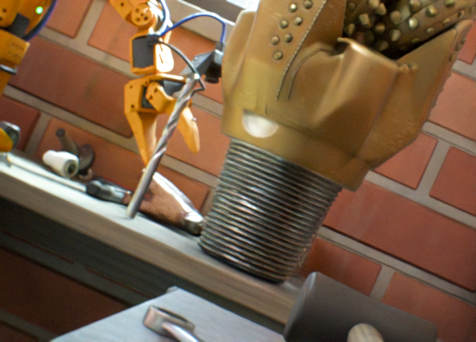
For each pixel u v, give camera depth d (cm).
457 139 168.0
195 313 92.1
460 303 166.3
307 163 121.6
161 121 167.8
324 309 95.2
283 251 124.1
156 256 115.5
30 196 115.9
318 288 95.7
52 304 165.9
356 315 95.6
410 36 124.3
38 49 168.3
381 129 124.4
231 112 124.5
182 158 167.5
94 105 167.8
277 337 100.6
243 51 126.6
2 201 159.6
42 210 115.8
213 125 167.8
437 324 166.1
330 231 167.1
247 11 128.0
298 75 119.2
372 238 166.7
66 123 167.9
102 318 165.8
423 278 166.7
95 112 167.7
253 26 122.1
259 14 121.9
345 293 96.5
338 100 119.8
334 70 120.6
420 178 167.5
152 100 145.2
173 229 143.4
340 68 120.6
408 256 166.5
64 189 128.3
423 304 166.2
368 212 166.9
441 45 124.6
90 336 62.7
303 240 125.4
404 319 96.8
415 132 126.1
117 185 156.0
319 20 119.3
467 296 166.6
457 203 167.2
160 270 159.1
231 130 124.1
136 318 76.1
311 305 95.0
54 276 166.2
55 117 168.1
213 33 167.4
